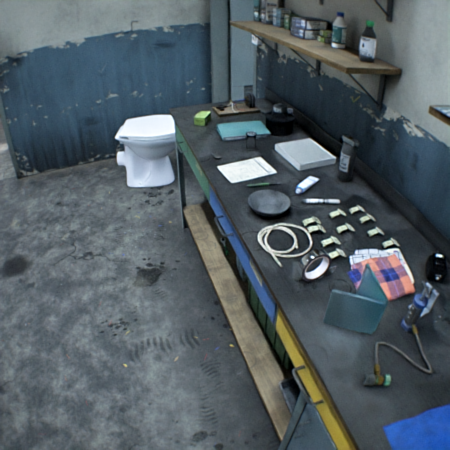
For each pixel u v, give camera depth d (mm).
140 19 2935
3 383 1679
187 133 1902
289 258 1156
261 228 1276
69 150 3456
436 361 816
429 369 792
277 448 1465
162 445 1486
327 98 1681
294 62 1893
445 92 980
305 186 1439
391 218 1309
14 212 2961
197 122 1974
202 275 2368
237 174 1560
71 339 1958
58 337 1963
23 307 2129
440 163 1086
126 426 1557
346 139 1424
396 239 1213
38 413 1566
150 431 1543
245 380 1770
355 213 1336
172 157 3626
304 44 1367
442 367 799
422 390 756
